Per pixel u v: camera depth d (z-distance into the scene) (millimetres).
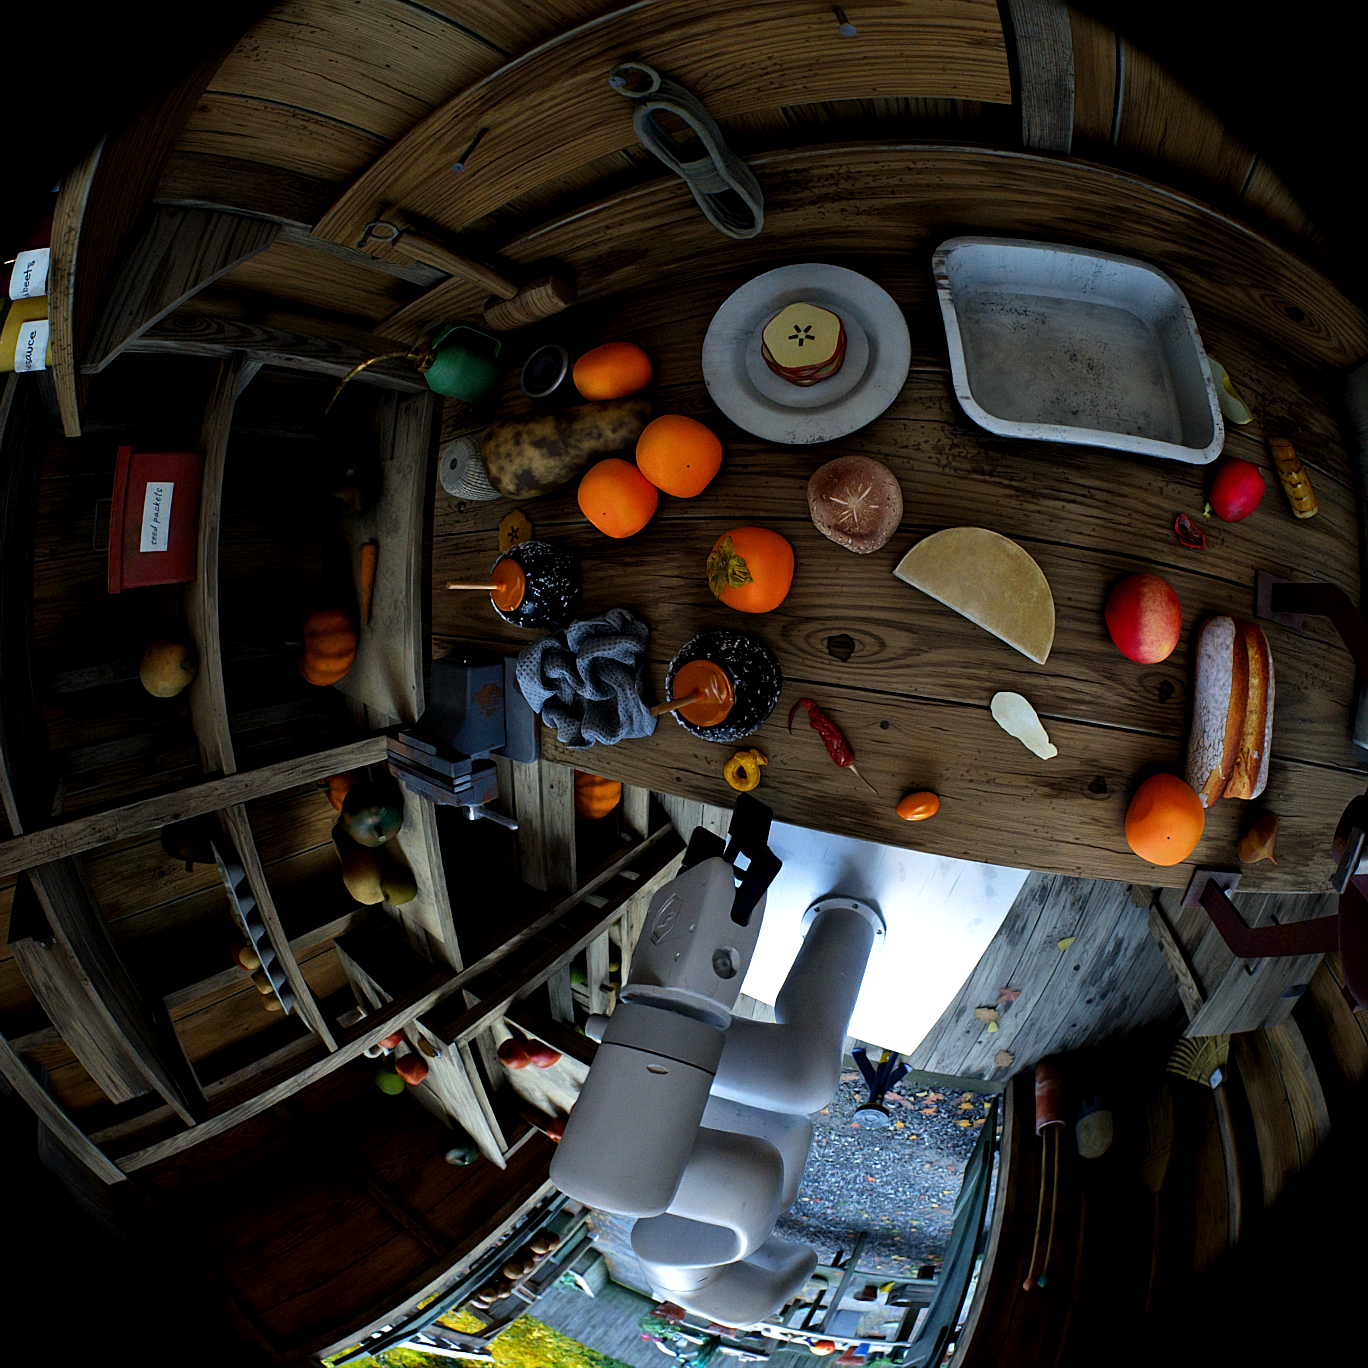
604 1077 222
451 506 605
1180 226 89
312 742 916
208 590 391
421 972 1153
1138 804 261
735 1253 184
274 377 586
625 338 445
